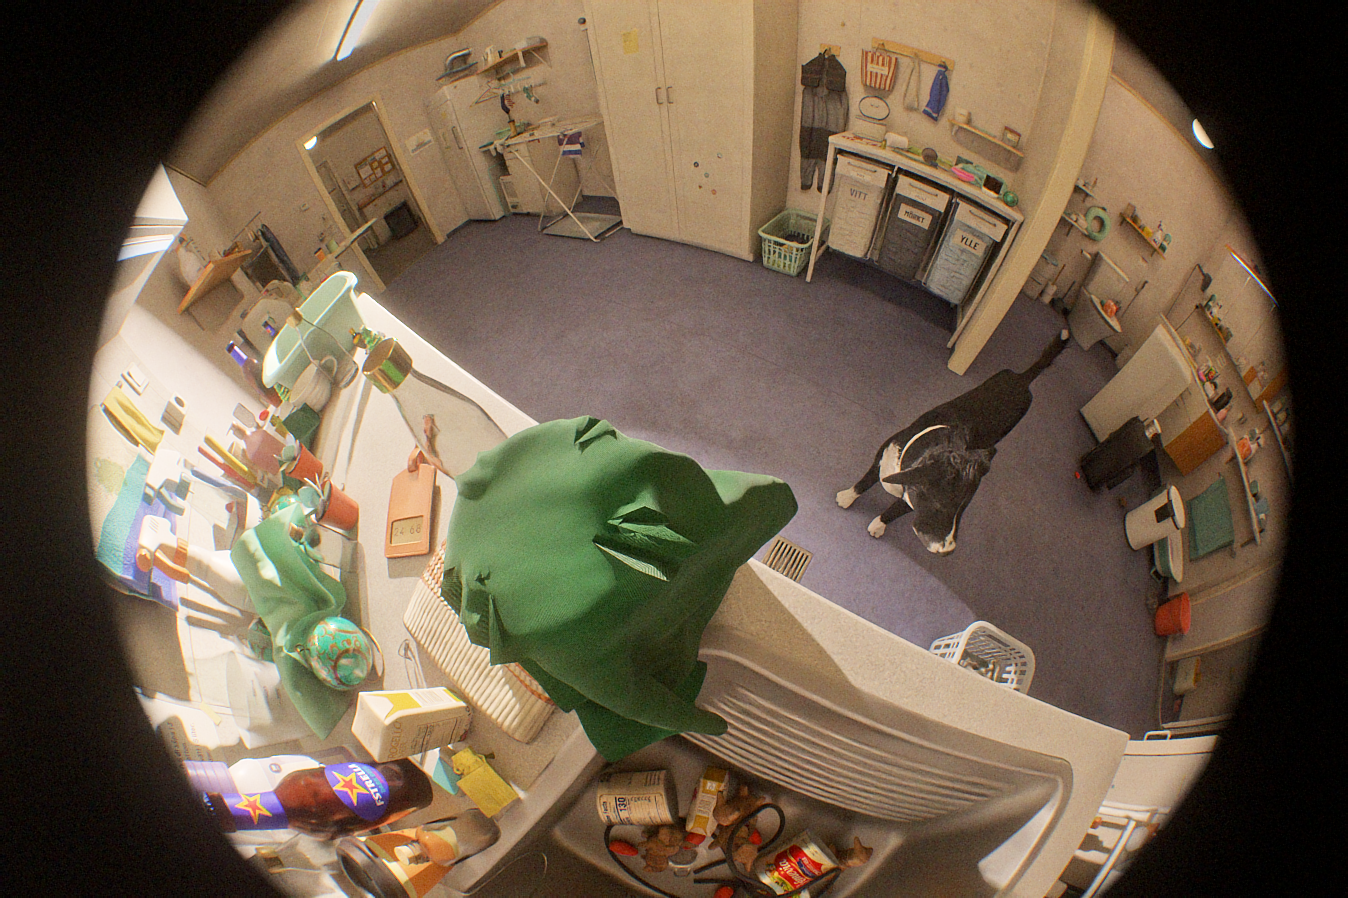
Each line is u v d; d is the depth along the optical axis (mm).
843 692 194
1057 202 520
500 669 198
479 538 82
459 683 190
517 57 1346
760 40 742
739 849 212
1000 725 150
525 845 196
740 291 1788
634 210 1963
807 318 1660
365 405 368
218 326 370
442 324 1921
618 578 73
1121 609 693
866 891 161
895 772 194
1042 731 130
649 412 1420
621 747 190
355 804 65
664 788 277
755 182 1451
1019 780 126
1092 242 1144
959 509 512
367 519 279
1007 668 689
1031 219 673
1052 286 1694
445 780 142
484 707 182
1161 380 576
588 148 2183
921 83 761
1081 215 1039
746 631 225
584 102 1753
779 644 219
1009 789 133
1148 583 672
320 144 1509
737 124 1161
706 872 238
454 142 1902
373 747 94
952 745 153
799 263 1747
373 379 137
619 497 85
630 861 250
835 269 1896
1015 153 696
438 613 215
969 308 1286
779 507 136
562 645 68
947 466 483
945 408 690
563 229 2408
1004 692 165
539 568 77
